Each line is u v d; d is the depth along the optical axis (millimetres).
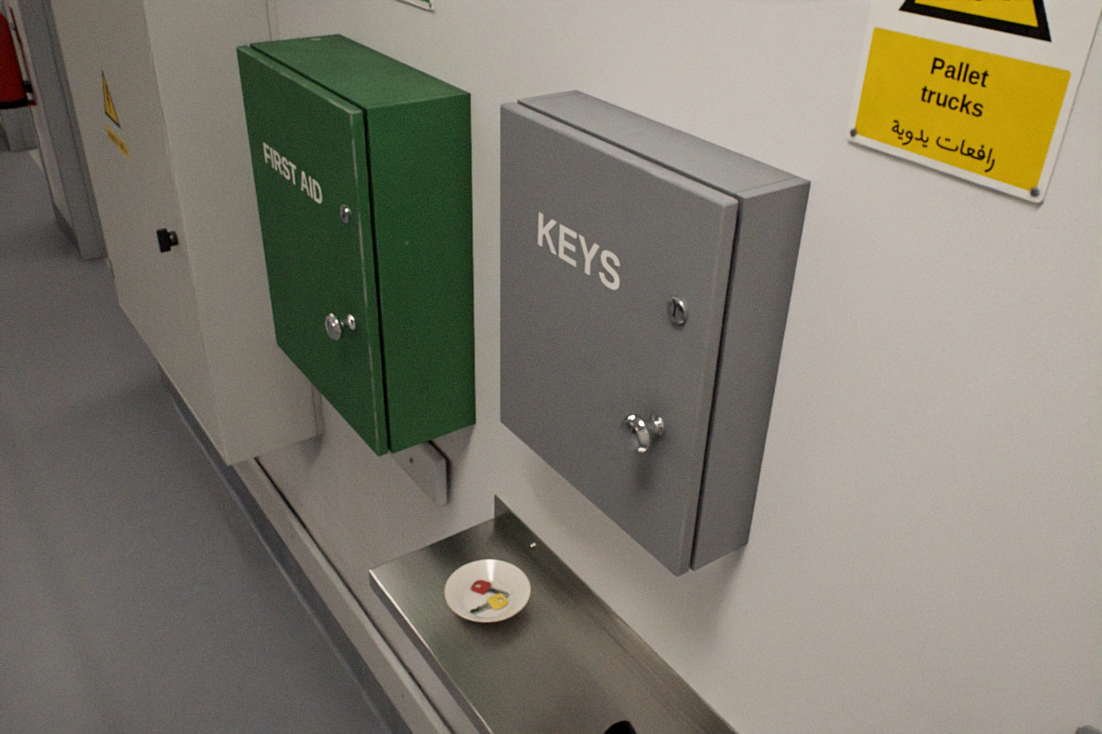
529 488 1246
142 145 1665
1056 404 606
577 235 835
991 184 598
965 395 660
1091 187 551
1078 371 588
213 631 2361
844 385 748
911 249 663
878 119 653
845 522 789
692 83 794
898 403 709
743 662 961
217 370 1728
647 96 845
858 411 744
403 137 1065
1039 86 557
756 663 944
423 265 1157
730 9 738
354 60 1209
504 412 1046
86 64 1878
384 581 1238
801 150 719
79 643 2316
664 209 729
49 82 3801
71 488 2825
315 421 1904
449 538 1313
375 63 1199
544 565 1265
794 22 691
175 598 2454
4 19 3856
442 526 1538
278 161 1250
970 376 652
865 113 660
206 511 2752
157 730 2109
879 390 721
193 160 1539
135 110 1634
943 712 757
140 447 3010
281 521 2333
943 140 617
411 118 1061
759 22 718
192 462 2951
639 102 856
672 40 800
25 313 3748
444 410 1280
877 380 720
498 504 1331
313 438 2007
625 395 843
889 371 708
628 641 1136
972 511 681
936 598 731
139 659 2279
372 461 1734
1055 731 675
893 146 649
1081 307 575
